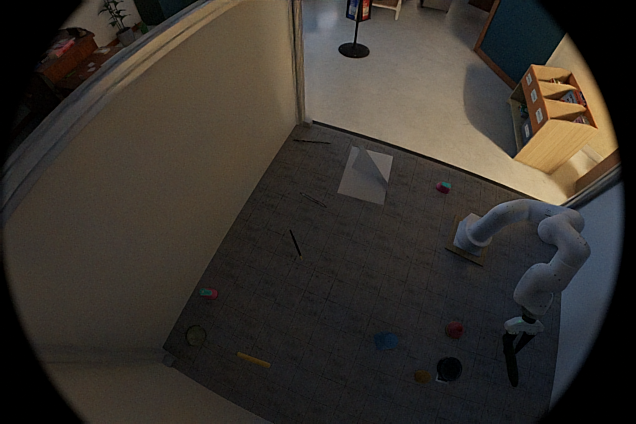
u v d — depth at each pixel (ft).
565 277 1.813
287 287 3.093
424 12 12.374
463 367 2.582
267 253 3.302
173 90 1.725
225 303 2.998
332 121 7.773
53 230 1.196
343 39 10.375
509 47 8.317
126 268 1.880
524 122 7.604
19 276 1.030
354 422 2.364
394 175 3.865
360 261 3.238
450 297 2.986
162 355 2.544
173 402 1.819
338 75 8.970
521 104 7.792
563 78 6.607
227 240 3.390
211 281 3.126
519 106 7.891
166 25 1.364
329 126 4.380
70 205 1.268
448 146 7.306
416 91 8.563
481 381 2.486
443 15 12.334
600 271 2.350
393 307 2.957
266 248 3.334
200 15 1.489
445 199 3.658
